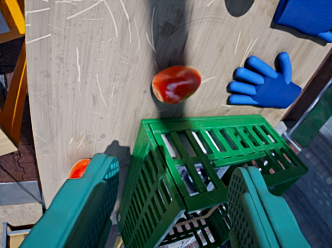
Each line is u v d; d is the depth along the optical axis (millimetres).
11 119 421
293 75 451
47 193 422
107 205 94
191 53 319
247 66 379
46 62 247
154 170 334
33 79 254
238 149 389
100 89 304
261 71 377
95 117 336
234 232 91
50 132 321
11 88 500
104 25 244
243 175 95
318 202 494
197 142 368
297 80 470
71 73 270
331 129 469
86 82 288
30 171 1548
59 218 63
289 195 586
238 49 344
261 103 446
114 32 255
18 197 1695
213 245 626
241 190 92
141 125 373
